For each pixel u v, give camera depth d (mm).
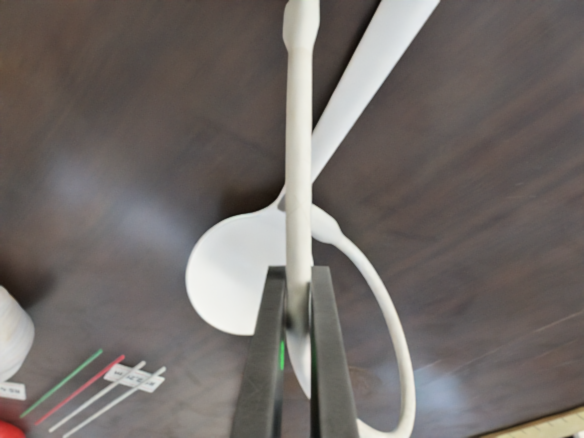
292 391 310
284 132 170
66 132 173
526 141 171
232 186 189
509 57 149
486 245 209
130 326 261
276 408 68
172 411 336
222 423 348
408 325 254
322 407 56
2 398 327
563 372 283
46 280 235
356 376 294
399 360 209
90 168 185
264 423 53
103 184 190
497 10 139
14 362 224
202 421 346
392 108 163
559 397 304
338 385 61
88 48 151
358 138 171
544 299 234
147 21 144
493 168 179
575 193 187
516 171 180
